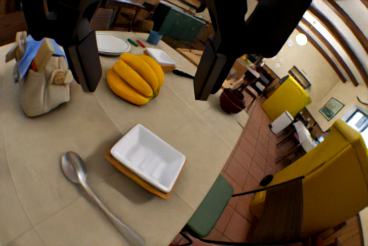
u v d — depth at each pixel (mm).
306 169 969
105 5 1420
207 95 89
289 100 3157
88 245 116
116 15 2242
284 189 504
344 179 584
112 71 343
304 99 2796
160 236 184
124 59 353
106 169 218
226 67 75
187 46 2284
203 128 440
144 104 376
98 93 313
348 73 2075
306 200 826
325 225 657
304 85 4131
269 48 56
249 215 1172
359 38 828
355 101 1903
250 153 1926
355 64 1459
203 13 4387
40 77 147
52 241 83
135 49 568
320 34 2235
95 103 290
